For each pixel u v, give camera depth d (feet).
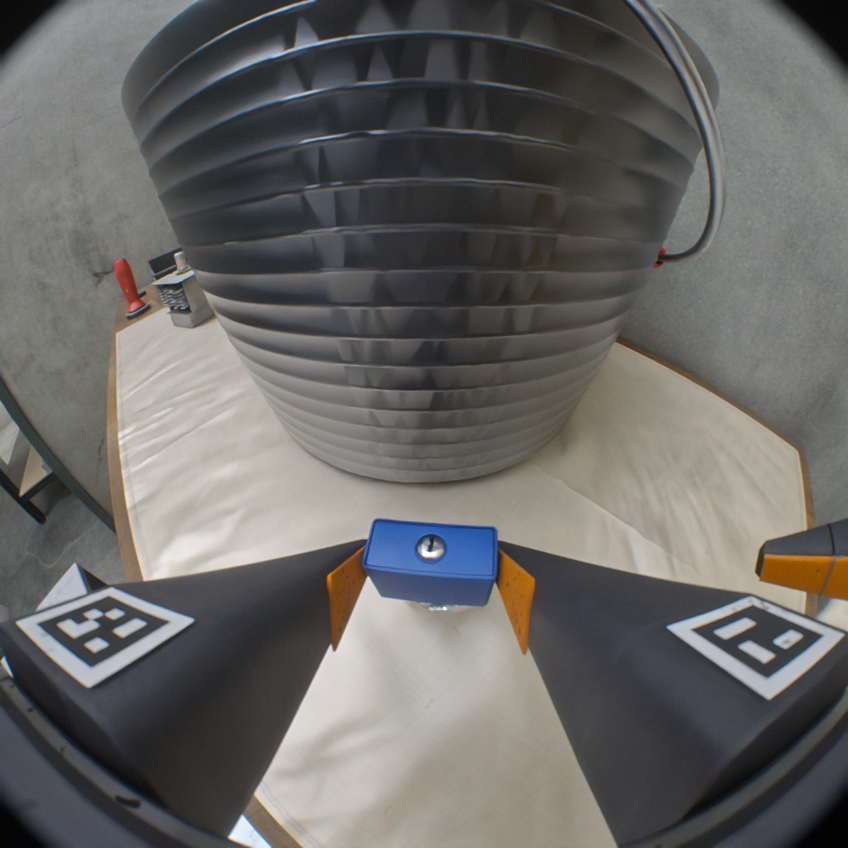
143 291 1.939
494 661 0.402
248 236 0.258
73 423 2.256
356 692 0.370
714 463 0.651
